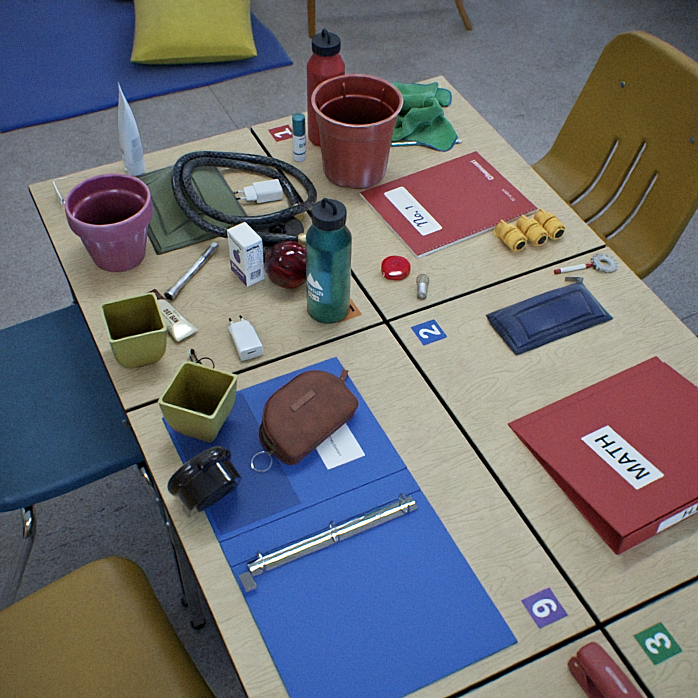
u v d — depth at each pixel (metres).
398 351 1.574
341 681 1.208
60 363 1.885
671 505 1.334
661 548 1.343
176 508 1.372
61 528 2.149
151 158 1.895
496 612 1.272
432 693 1.203
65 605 1.541
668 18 3.623
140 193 1.669
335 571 1.308
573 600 1.289
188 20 3.301
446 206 1.803
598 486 1.369
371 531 1.349
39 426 1.794
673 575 1.316
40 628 1.520
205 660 1.954
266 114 3.183
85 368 1.875
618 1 3.700
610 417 1.472
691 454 1.403
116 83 3.274
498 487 1.404
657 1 3.704
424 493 1.396
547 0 3.696
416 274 1.693
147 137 3.091
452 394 1.517
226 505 1.373
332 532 1.340
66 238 1.739
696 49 3.485
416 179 1.854
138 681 1.468
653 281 2.696
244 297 1.649
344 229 1.490
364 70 3.362
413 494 1.391
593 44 3.496
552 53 3.453
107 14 3.568
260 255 1.633
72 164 2.994
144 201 1.664
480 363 1.560
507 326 1.592
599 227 2.180
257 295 1.653
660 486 1.361
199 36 3.272
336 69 1.804
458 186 1.842
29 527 1.701
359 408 1.492
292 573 1.305
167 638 1.518
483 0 3.688
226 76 3.308
